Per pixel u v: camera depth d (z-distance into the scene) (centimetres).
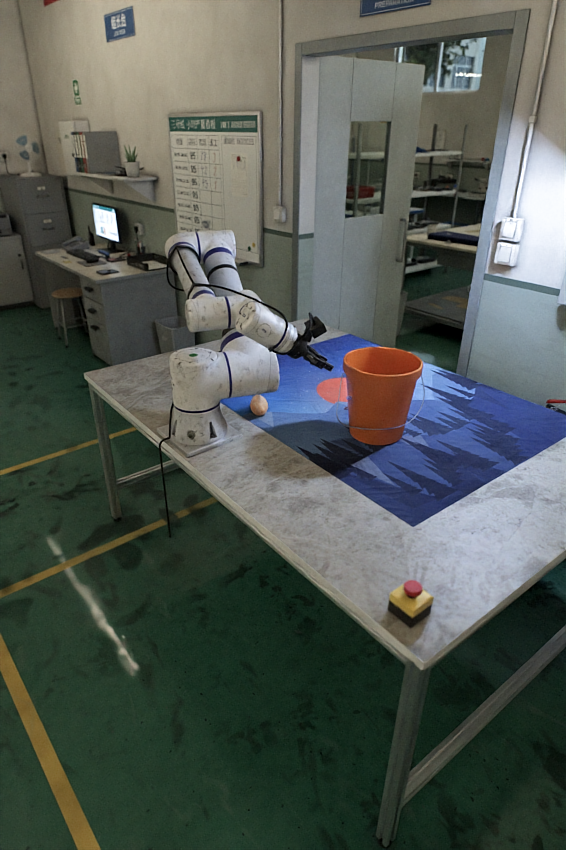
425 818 160.5
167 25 367.6
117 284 429.1
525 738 181.6
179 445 186.1
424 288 684.6
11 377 443.0
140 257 468.1
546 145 208.8
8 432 363.6
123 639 217.1
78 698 194.6
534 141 211.7
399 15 238.5
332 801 164.8
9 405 398.7
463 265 486.6
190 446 185.5
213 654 211.1
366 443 189.5
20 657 209.6
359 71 315.4
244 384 183.0
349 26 259.6
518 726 185.3
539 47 200.3
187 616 227.4
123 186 486.2
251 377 182.7
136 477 278.0
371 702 193.4
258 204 348.3
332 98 310.8
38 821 159.7
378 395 177.1
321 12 269.4
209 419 185.5
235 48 323.9
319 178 326.4
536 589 240.5
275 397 222.3
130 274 432.1
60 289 504.3
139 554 260.1
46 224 579.7
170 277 455.5
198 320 166.6
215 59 340.6
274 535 147.9
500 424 202.4
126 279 432.2
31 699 194.1
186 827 158.5
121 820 160.1
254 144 334.2
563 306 222.3
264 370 183.5
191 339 451.5
